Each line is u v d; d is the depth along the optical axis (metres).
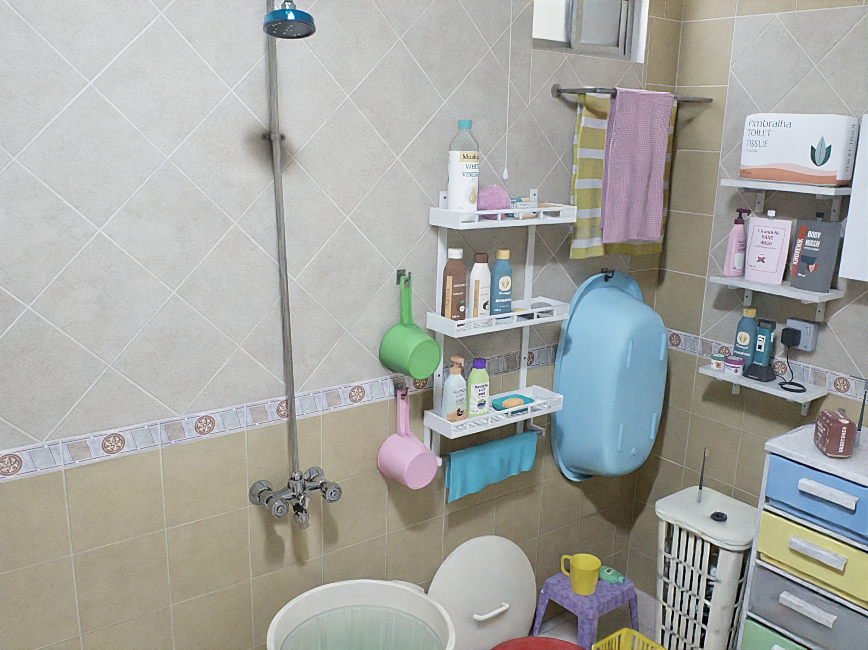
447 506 2.415
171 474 1.838
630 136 2.310
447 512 2.420
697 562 2.419
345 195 1.962
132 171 1.638
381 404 2.173
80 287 1.625
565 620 2.853
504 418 2.313
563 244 2.478
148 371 1.752
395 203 2.059
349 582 2.086
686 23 2.583
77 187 1.580
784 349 2.457
